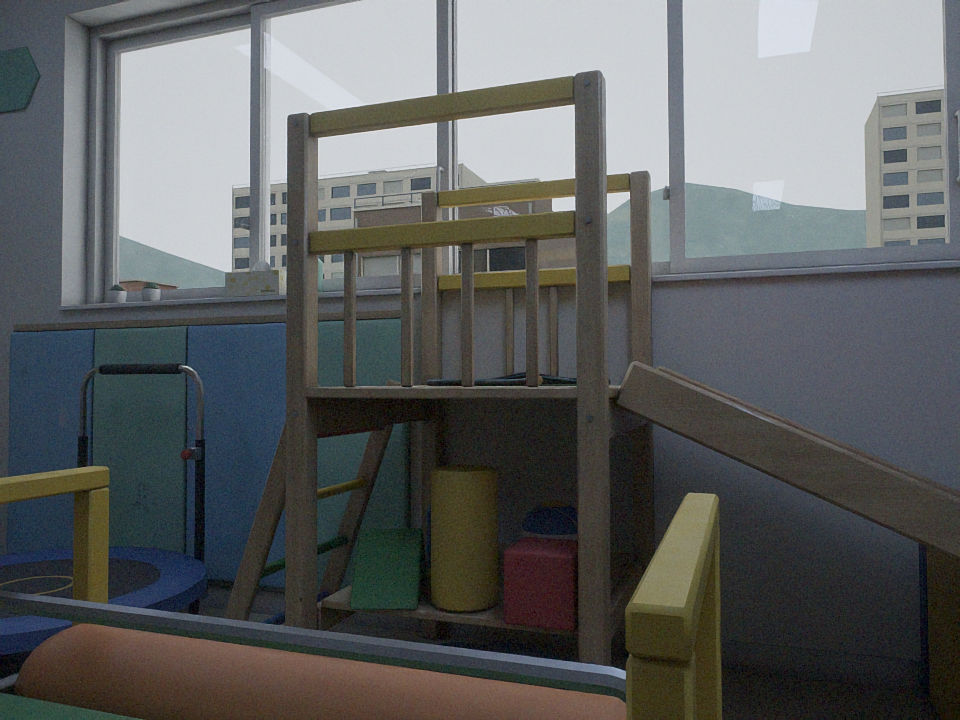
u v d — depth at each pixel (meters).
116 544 2.778
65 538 2.863
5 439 3.039
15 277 3.045
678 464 2.144
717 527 0.751
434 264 2.347
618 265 2.166
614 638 2.183
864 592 1.974
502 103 1.514
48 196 2.995
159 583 2.169
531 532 1.876
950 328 1.924
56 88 2.996
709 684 0.774
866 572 1.974
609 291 2.224
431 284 2.349
